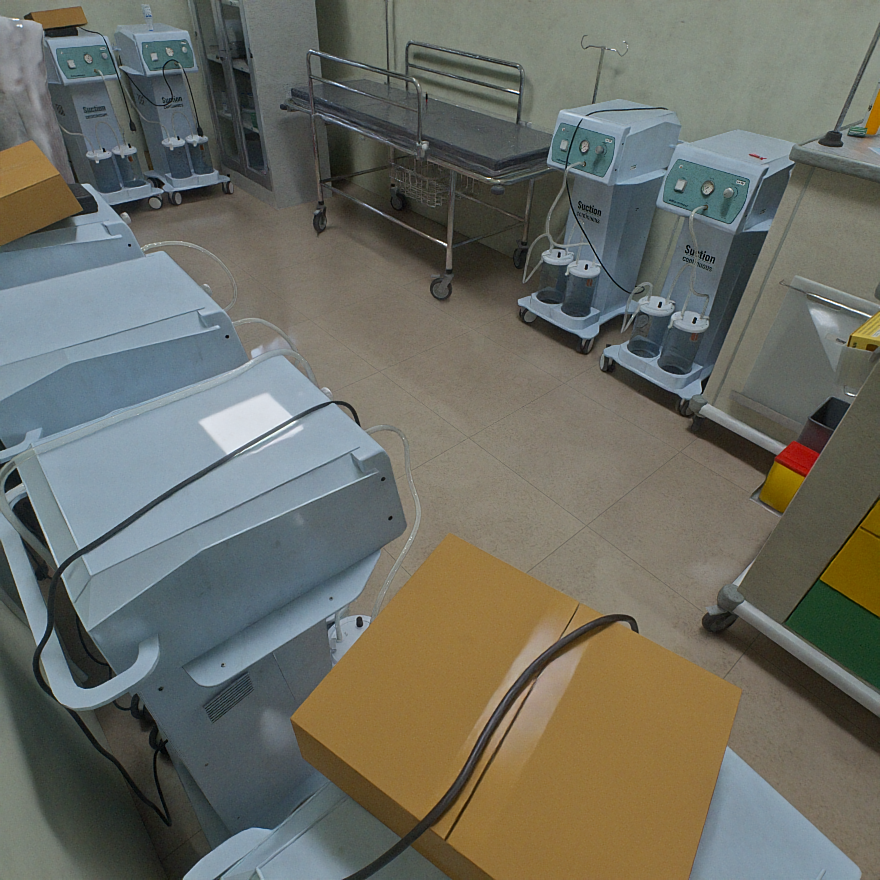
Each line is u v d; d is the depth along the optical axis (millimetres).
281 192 4103
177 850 1306
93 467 788
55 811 774
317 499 796
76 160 3897
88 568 666
